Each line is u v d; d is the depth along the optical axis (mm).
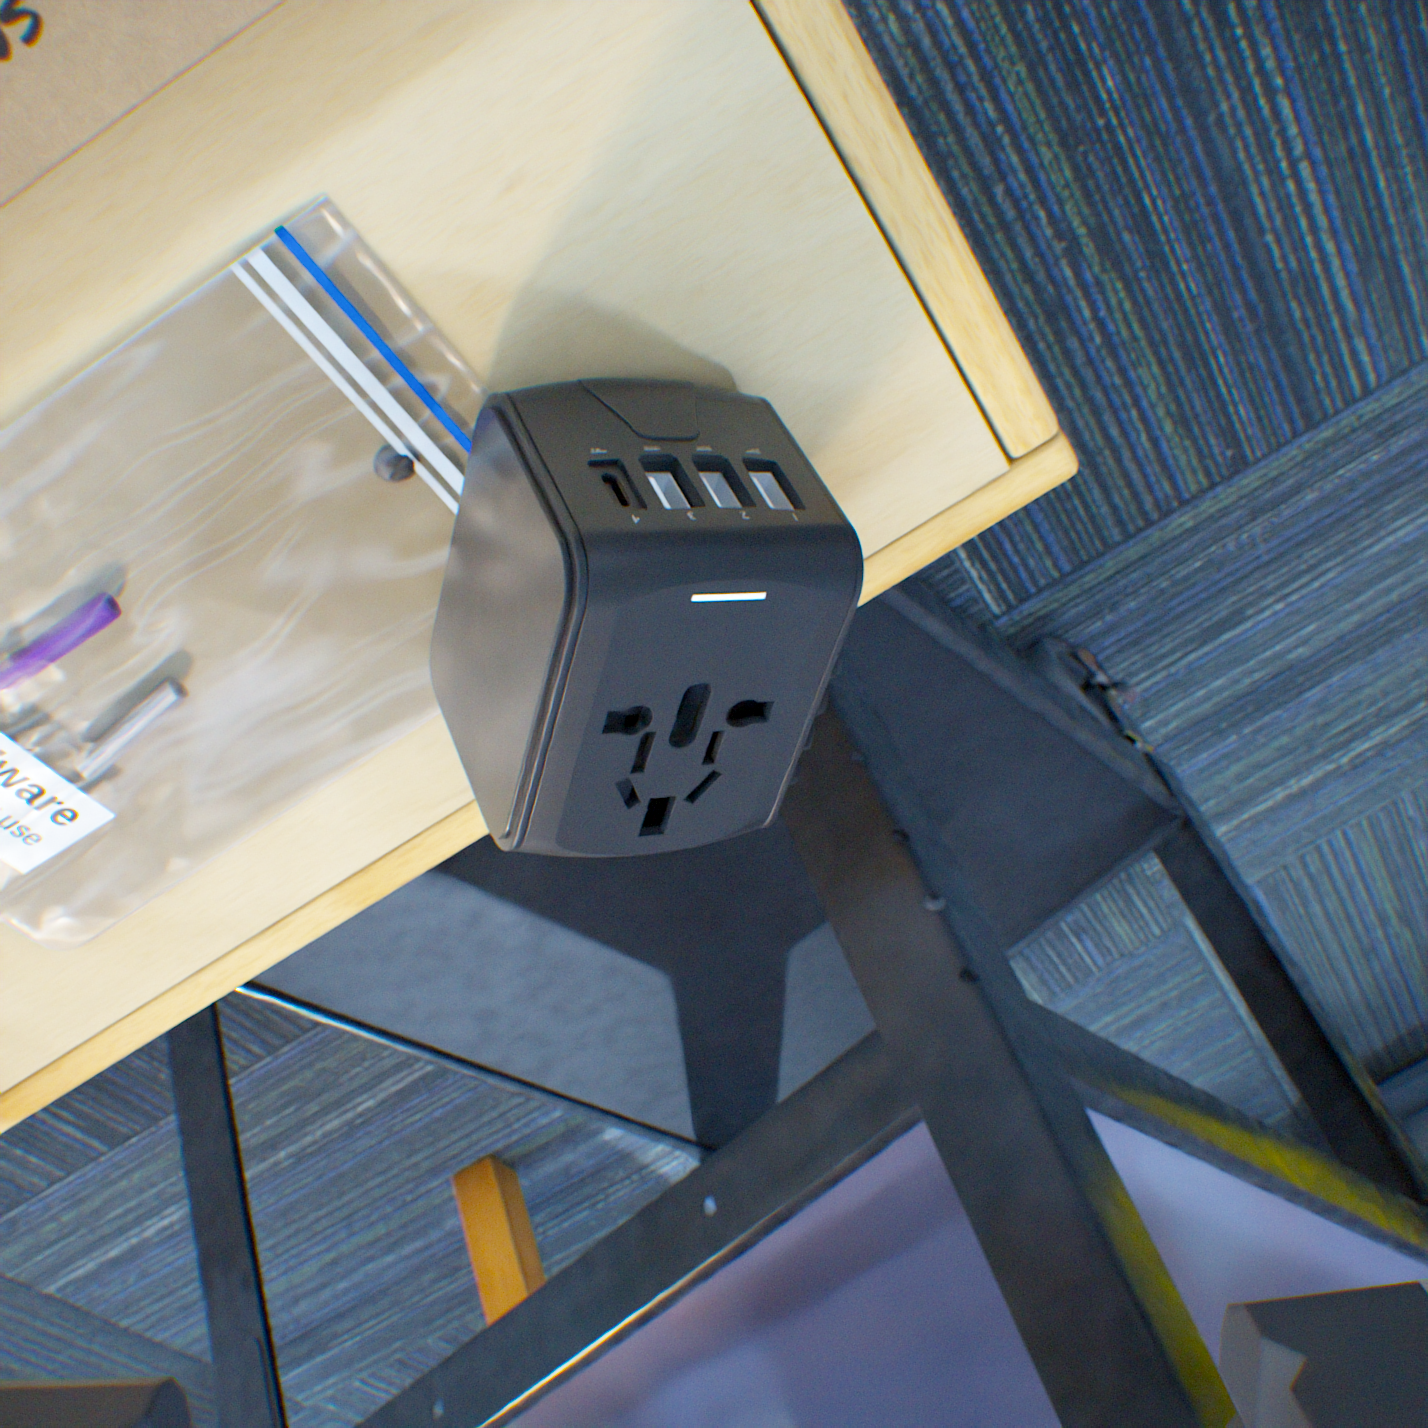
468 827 382
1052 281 1419
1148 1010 2227
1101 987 2158
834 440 339
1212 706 1849
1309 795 2011
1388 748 1995
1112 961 2125
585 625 278
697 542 280
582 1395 1003
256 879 374
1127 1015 2220
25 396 284
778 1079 1726
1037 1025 904
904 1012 899
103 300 277
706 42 277
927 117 1285
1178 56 1308
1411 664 1901
